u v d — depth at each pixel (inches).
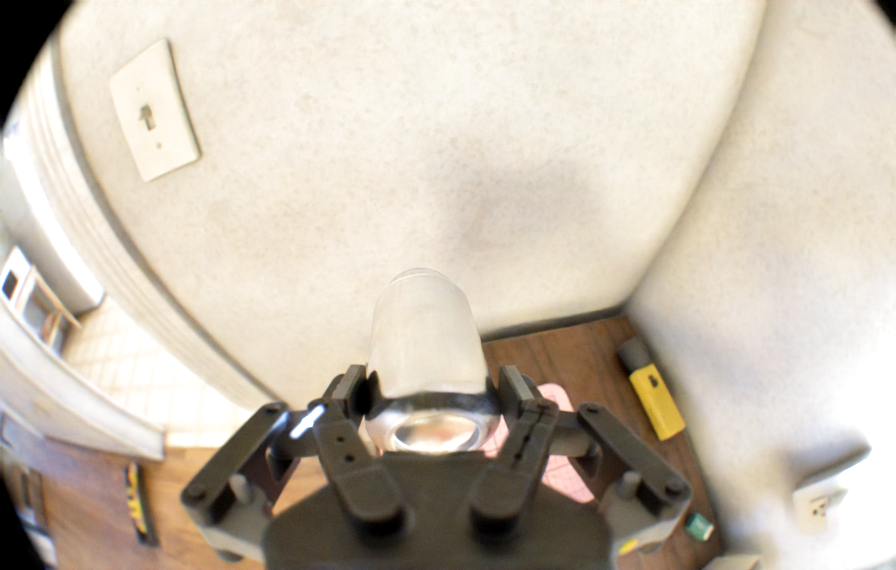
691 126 10.51
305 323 15.49
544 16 6.56
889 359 3.72
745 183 10.51
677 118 10.13
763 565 7.04
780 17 4.19
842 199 5.52
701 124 10.43
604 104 9.43
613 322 20.63
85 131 3.20
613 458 3.34
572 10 6.40
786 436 9.04
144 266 8.72
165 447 35.07
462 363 5.40
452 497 2.67
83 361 38.06
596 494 3.57
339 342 17.68
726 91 8.86
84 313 46.66
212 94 5.65
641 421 16.41
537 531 2.25
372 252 12.92
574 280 18.29
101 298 51.02
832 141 5.09
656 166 12.26
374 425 5.02
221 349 15.12
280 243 11.08
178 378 43.81
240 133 7.11
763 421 10.66
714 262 13.64
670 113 9.91
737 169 10.73
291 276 12.64
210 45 4.40
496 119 9.40
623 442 3.46
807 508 5.96
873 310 4.69
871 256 4.58
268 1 4.21
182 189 7.51
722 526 12.13
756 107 8.28
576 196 12.99
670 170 12.57
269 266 11.80
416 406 4.79
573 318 22.23
